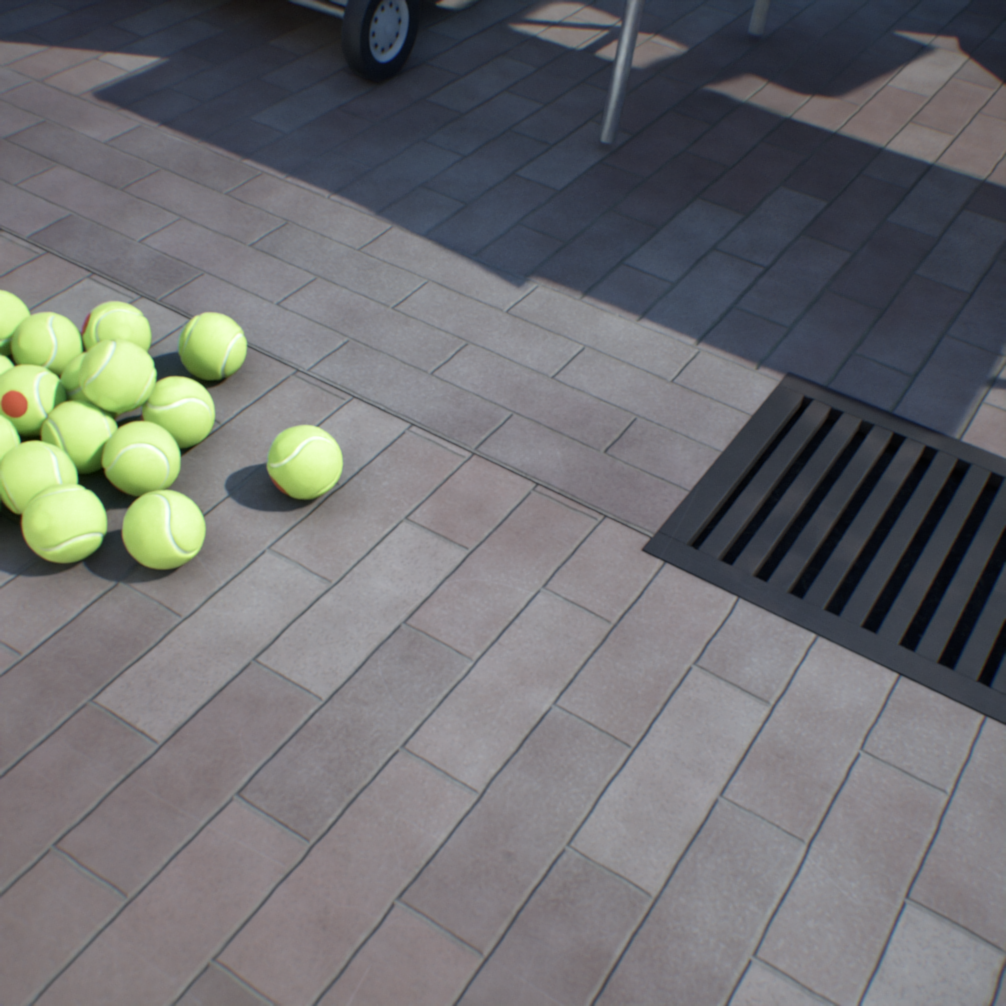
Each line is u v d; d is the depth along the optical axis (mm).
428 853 867
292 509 1116
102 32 1851
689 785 925
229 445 1175
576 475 1175
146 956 798
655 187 1612
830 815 914
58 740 916
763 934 839
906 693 1005
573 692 983
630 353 1329
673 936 834
